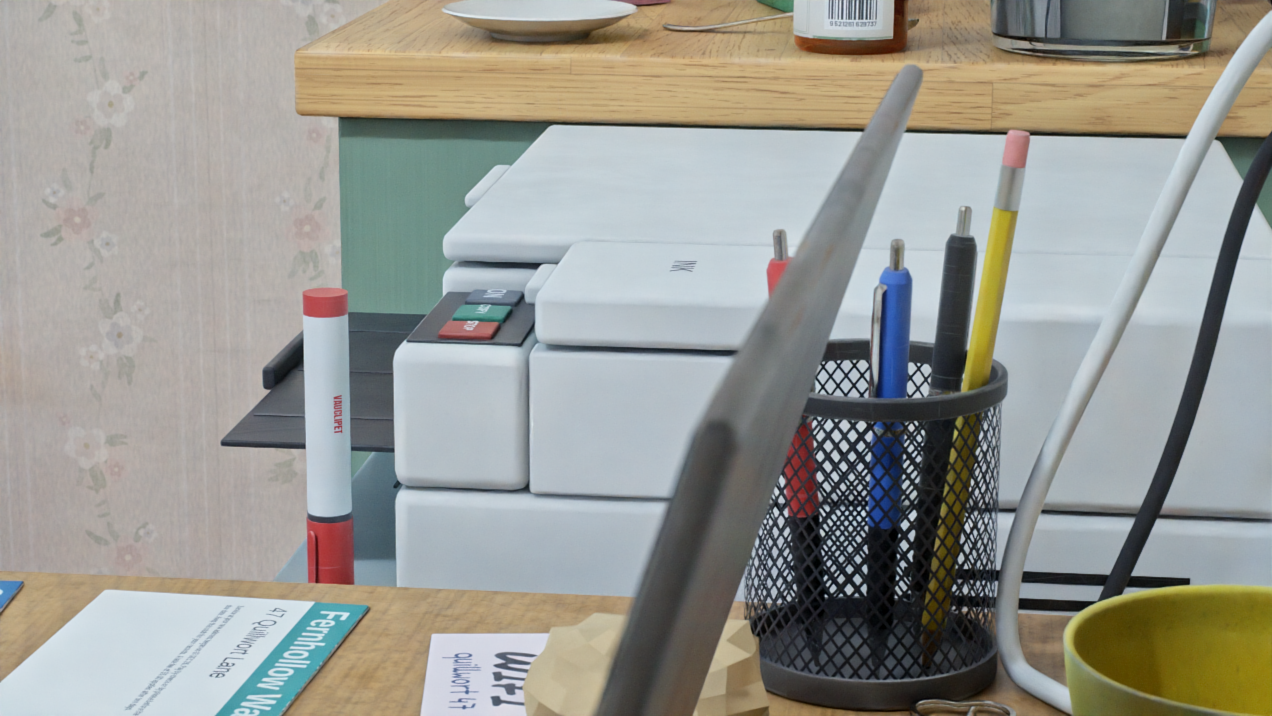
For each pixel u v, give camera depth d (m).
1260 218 1.119
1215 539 0.966
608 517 0.990
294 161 2.062
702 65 1.376
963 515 0.850
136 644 0.888
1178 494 0.963
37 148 2.083
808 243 0.412
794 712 0.836
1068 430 0.840
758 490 0.479
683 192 1.170
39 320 2.114
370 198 1.424
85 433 2.131
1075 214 1.125
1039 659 0.884
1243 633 0.731
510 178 1.202
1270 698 0.730
